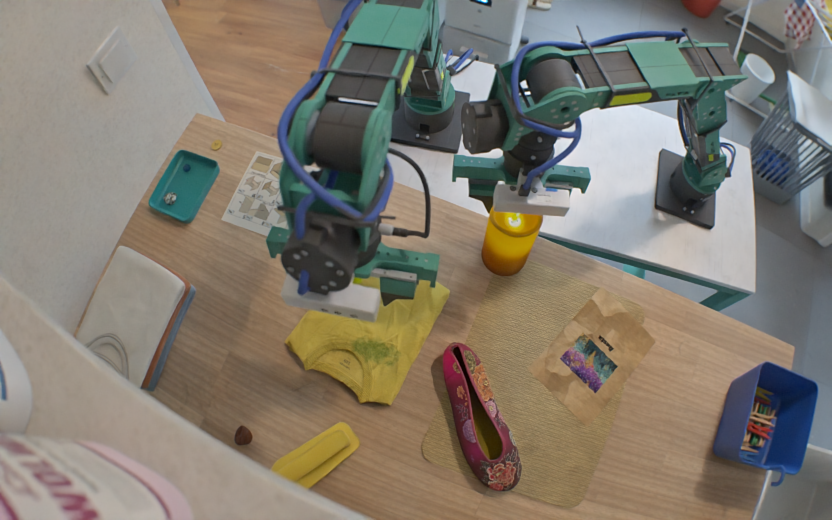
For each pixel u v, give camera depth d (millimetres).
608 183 901
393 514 655
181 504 208
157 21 689
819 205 1685
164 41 732
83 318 760
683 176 828
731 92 2092
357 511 656
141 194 846
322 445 616
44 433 227
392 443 696
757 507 652
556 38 2174
